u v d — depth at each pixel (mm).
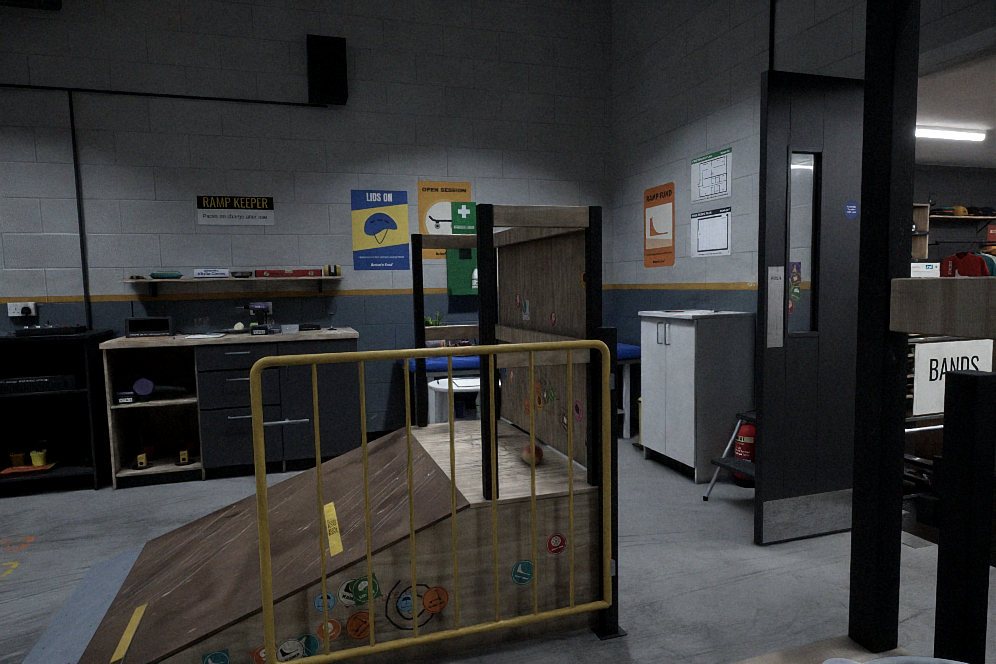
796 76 2731
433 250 4967
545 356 2110
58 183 4161
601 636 2168
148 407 4409
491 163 5059
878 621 846
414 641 1942
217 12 4372
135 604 2227
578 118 5260
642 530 3097
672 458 4095
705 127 4177
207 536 2651
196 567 2360
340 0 4613
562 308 2486
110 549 2998
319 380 4193
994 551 2782
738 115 3869
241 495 3745
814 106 2772
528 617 2059
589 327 2162
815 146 2791
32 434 4197
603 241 5418
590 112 5289
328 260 4728
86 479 4128
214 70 4394
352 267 4786
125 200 4288
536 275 2732
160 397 4117
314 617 1931
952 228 6662
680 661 2025
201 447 4019
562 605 2194
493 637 2122
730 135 3947
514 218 2040
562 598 2192
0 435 4064
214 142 4429
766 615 2292
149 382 3943
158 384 4342
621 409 5439
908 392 6181
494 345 1956
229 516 2807
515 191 5139
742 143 3847
